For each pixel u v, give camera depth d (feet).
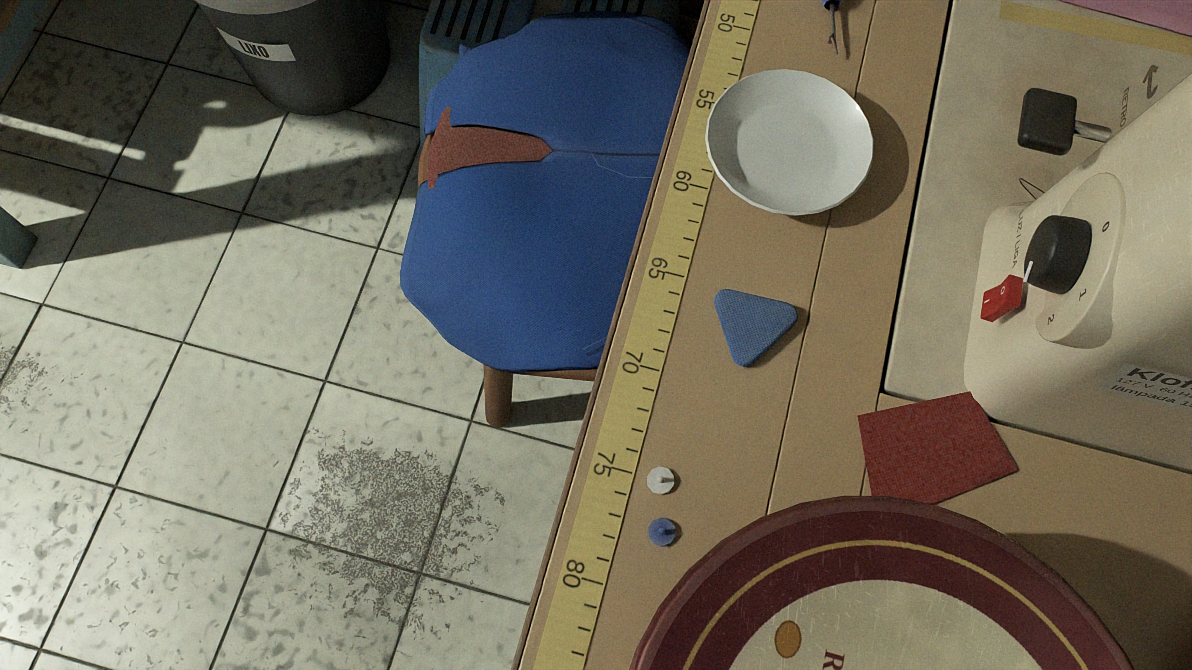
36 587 3.737
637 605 1.340
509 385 3.589
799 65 1.662
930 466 1.413
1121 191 1.148
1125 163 1.166
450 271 2.568
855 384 1.460
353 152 4.441
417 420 3.997
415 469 3.921
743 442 1.425
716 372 1.463
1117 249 1.120
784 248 1.538
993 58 1.675
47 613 3.704
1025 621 1.127
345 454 3.938
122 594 3.732
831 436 1.431
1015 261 1.390
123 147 4.430
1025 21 1.702
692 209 1.558
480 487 3.903
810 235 1.548
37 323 4.119
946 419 1.439
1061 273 1.196
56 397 4.005
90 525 3.822
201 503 3.860
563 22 2.876
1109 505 1.402
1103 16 1.710
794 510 1.171
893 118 1.628
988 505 1.399
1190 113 1.048
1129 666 1.113
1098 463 1.424
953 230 1.555
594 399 1.446
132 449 3.936
